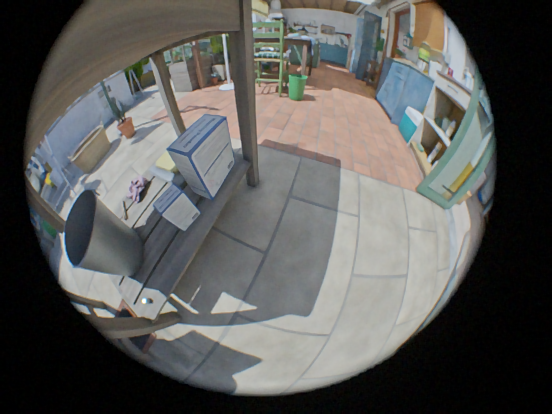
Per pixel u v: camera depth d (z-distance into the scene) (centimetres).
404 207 55.5
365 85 254.9
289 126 113.0
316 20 392.3
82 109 101.1
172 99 56.4
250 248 51.9
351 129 111.7
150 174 54.3
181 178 51.1
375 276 34.9
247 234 56.1
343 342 14.6
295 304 34.0
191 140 34.6
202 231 38.5
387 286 28.6
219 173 47.2
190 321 26.0
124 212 38.3
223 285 40.2
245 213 63.2
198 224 40.0
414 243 38.0
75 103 81.0
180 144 33.6
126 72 239.0
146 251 30.9
